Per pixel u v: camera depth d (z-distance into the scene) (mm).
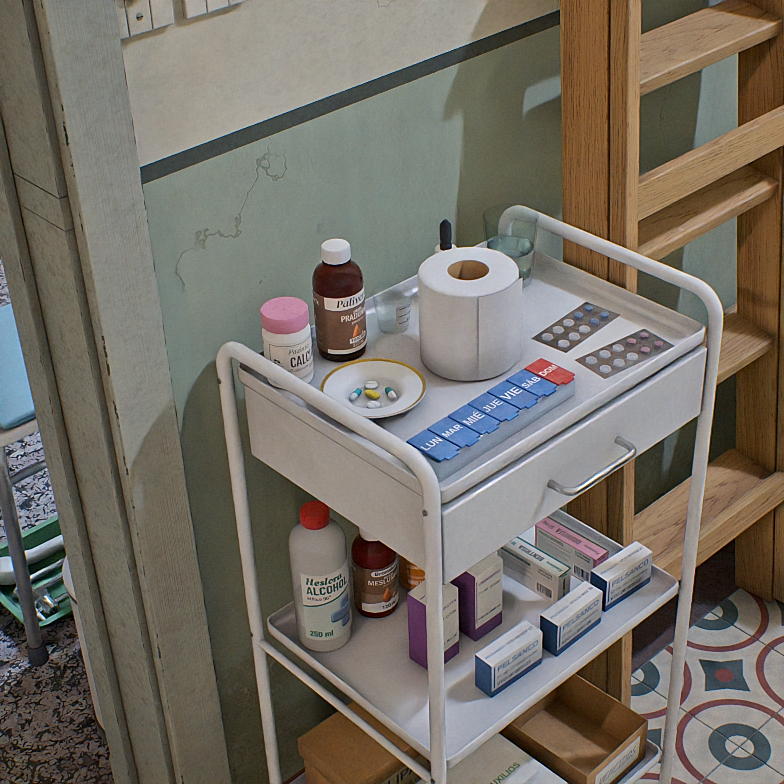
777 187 1866
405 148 1530
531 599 1639
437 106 1538
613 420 1373
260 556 1635
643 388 1390
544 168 1714
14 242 1332
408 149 1534
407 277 1618
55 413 1443
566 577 1616
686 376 1440
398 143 1519
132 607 1533
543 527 1676
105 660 1642
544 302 1519
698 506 1568
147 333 1357
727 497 2063
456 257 1401
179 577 1527
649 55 1641
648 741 1809
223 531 1573
